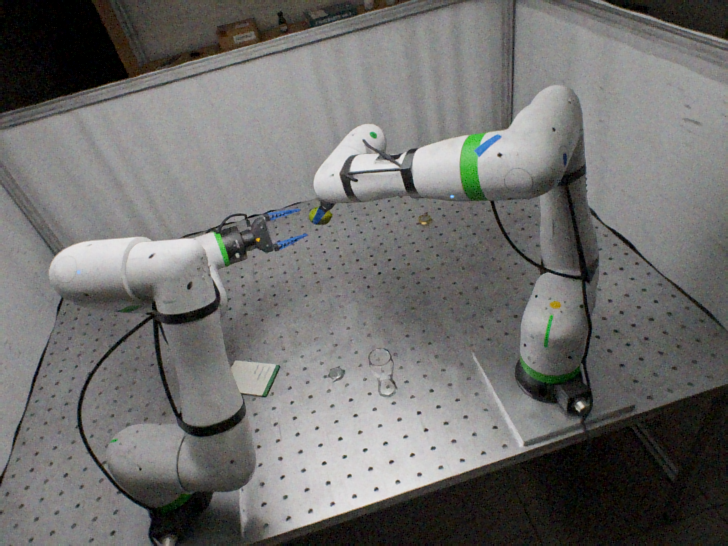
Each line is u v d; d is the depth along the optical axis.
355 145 1.133
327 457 1.194
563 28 1.541
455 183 0.906
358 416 1.262
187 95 1.726
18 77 3.326
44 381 1.575
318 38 1.679
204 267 0.874
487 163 0.858
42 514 1.225
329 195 1.109
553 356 1.072
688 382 1.163
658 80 1.223
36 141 1.709
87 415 1.436
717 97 1.080
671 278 1.395
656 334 1.276
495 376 1.252
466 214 1.809
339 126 1.933
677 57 1.145
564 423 1.126
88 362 1.602
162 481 0.971
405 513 1.887
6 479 1.323
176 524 1.051
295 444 1.237
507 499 1.855
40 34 3.856
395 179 0.996
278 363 1.446
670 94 1.196
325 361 1.418
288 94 1.808
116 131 1.746
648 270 1.443
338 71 1.801
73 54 3.915
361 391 1.318
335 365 1.400
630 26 1.219
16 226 1.743
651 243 1.431
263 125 1.859
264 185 2.008
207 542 1.078
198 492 1.117
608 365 1.236
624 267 1.469
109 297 0.868
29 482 1.302
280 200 2.059
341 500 1.109
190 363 0.892
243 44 2.154
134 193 1.898
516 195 0.869
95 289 0.861
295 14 2.277
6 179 1.721
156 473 0.970
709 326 1.264
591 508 1.778
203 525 1.108
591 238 1.102
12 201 1.773
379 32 1.756
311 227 1.935
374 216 1.910
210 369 0.907
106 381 1.523
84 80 4.476
